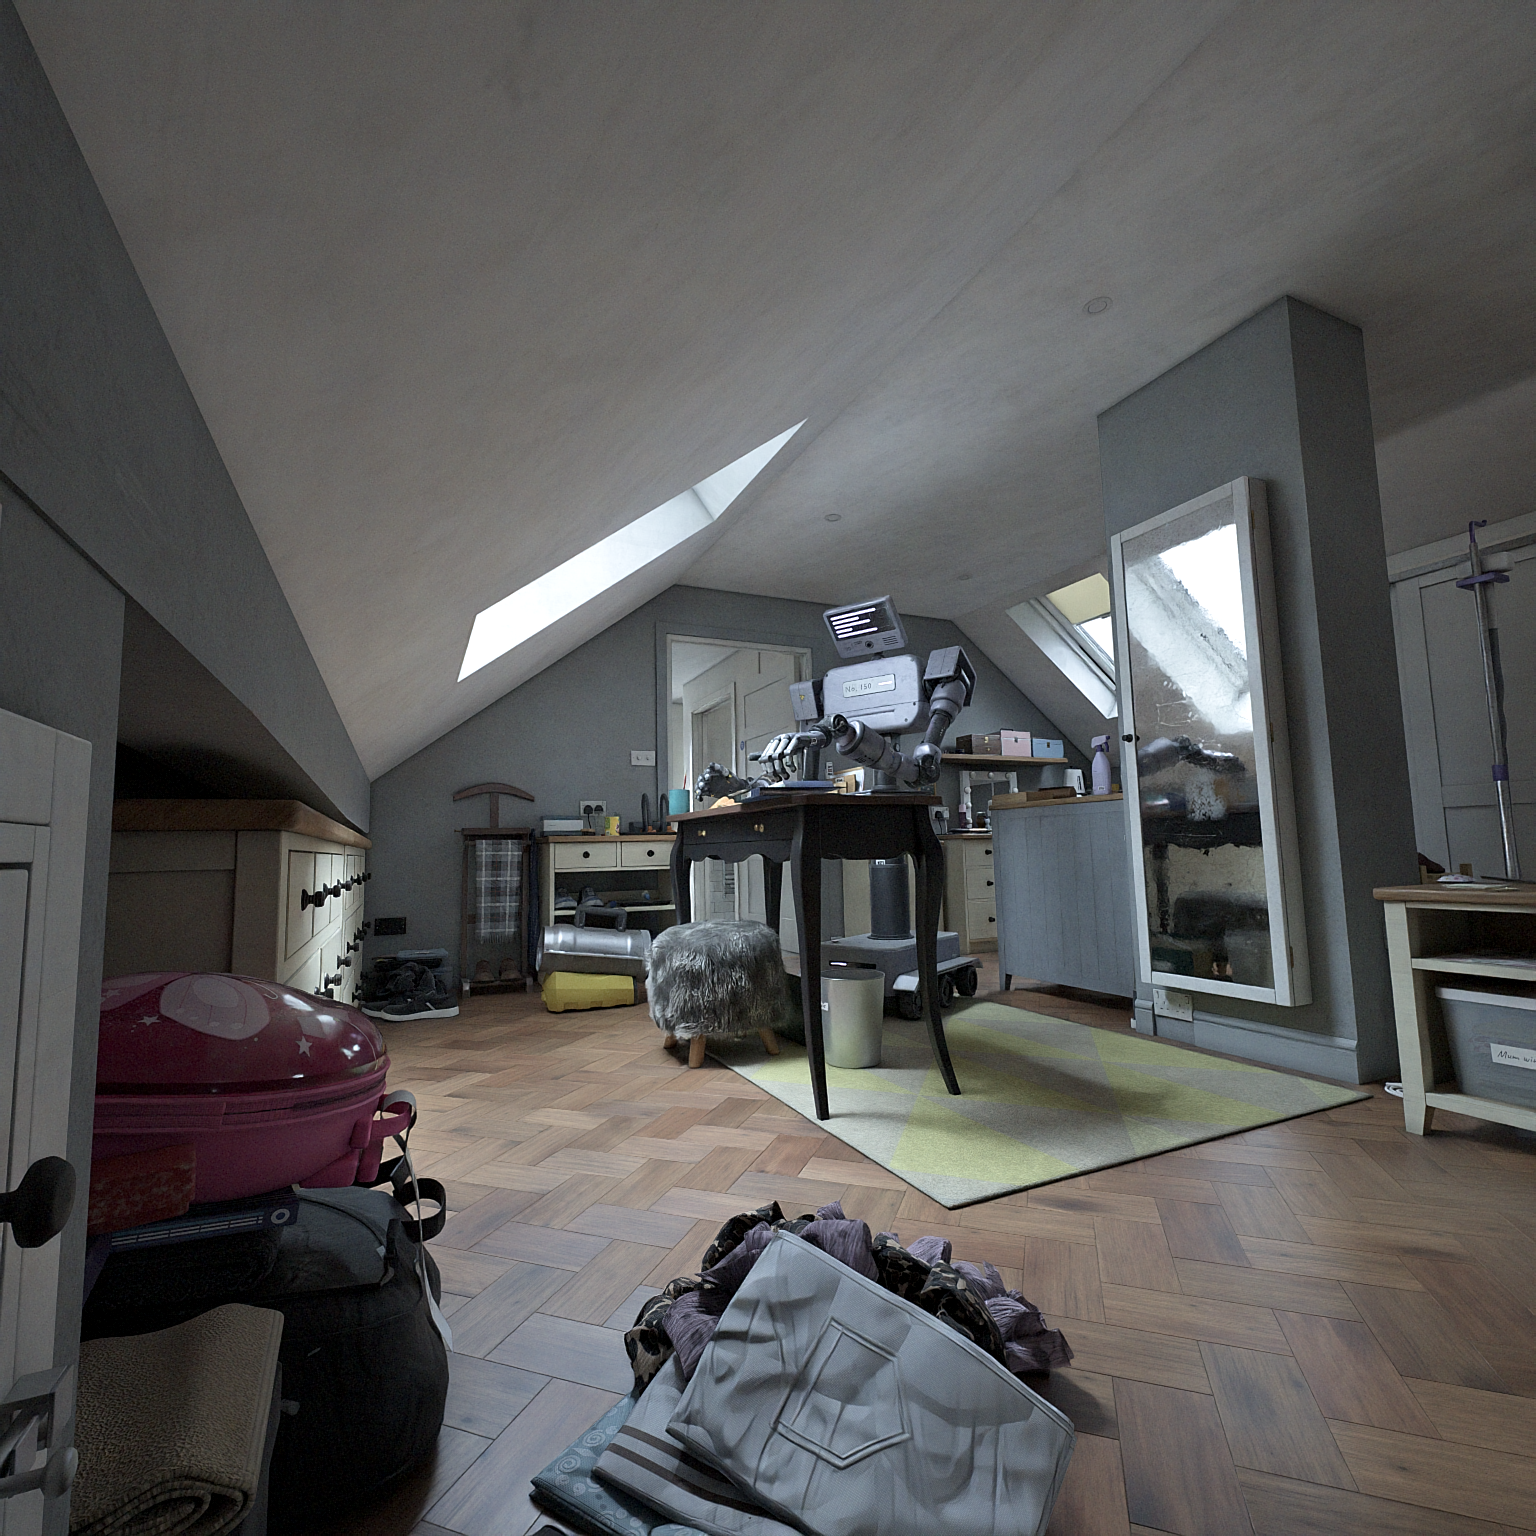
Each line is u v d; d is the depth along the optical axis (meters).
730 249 1.070
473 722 4.230
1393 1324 1.081
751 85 0.768
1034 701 5.932
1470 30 1.608
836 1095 2.123
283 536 0.989
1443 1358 1.008
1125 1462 0.850
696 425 1.785
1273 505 2.397
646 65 0.651
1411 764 3.512
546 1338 1.092
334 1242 0.929
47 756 0.375
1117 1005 3.251
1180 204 2.031
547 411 1.168
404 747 3.593
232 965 1.148
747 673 6.229
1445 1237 1.312
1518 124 1.824
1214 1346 1.042
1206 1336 1.064
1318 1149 1.696
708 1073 2.385
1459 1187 1.497
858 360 2.292
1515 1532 0.754
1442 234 2.152
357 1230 0.967
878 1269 1.016
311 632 1.379
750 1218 1.166
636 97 0.678
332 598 1.295
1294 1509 0.786
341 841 2.050
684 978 2.465
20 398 0.372
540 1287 1.222
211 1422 0.567
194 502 0.670
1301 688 2.310
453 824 4.136
